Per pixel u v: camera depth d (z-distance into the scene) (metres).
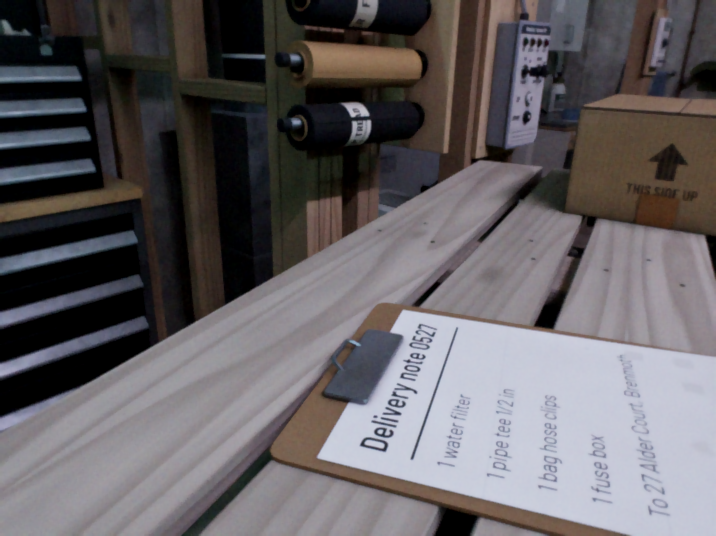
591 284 0.585
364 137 1.062
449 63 1.116
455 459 0.323
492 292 0.559
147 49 2.139
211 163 1.542
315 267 0.612
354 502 0.296
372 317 0.494
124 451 0.329
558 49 4.035
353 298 0.538
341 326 0.483
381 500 0.298
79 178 1.537
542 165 3.475
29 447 0.330
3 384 1.507
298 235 1.238
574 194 0.829
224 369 0.415
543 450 0.332
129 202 1.628
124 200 1.603
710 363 0.429
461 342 0.454
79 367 1.653
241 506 0.292
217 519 0.283
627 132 0.767
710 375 0.414
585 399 0.382
